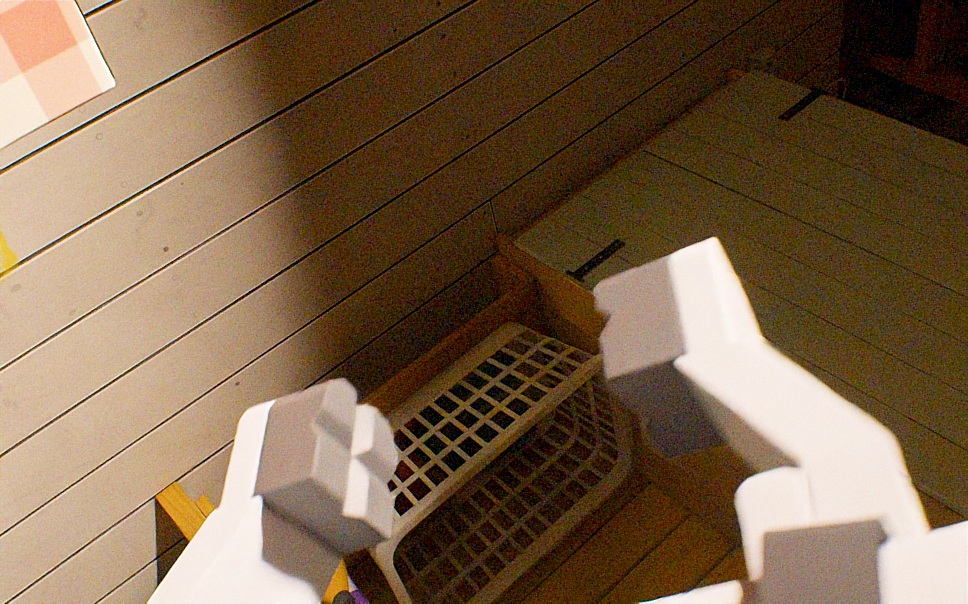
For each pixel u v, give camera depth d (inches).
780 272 68.95
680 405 4.22
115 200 55.71
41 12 20.44
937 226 69.40
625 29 78.03
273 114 60.05
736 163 78.72
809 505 3.24
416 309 76.80
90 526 65.11
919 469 55.55
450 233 75.29
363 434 5.23
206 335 64.29
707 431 4.36
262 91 58.80
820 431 3.39
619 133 83.56
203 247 61.06
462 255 77.36
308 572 4.98
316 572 5.03
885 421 58.35
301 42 59.05
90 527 65.14
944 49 102.15
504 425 81.79
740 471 70.12
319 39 59.78
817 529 2.88
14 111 21.01
